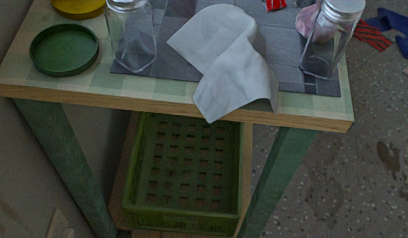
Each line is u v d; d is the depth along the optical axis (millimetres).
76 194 794
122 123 1277
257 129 1480
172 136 1261
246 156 1233
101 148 1054
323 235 1264
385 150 1455
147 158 1199
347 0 423
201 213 946
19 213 614
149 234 1081
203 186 1166
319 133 1484
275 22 559
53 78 485
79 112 845
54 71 474
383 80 1650
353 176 1389
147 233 1082
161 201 1123
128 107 494
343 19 421
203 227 1042
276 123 492
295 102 483
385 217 1309
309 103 483
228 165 1199
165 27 542
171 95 479
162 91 482
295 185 1358
